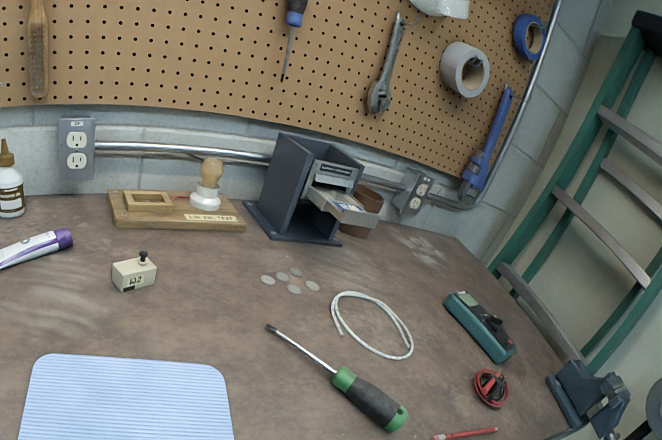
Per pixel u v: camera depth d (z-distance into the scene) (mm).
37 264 538
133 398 395
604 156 322
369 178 653
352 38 424
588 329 533
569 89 334
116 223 600
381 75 460
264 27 431
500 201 688
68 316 472
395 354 469
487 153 534
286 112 556
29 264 537
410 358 467
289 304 515
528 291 649
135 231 607
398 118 539
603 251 435
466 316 515
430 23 357
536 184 611
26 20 413
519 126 489
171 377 414
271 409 400
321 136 609
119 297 499
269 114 561
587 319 533
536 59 296
